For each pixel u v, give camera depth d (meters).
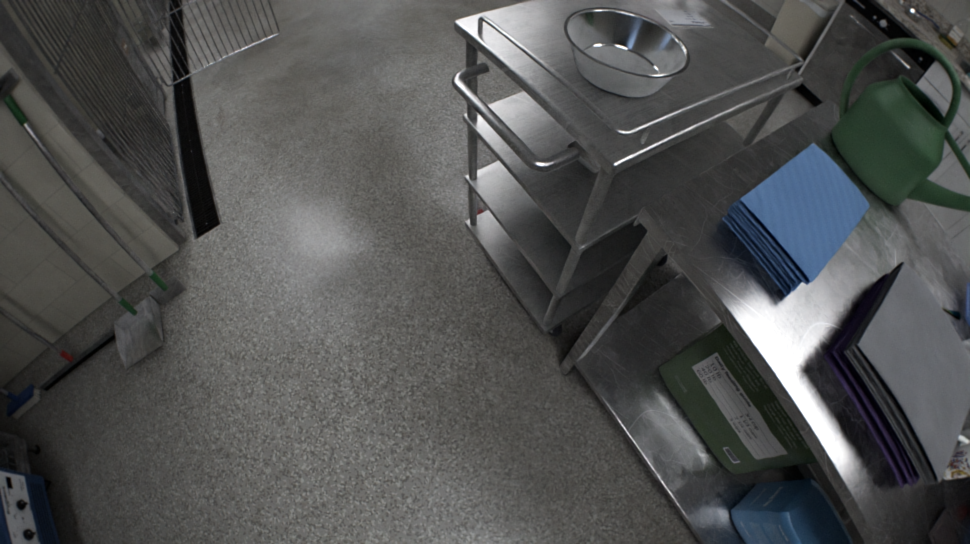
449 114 1.849
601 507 1.193
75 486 1.069
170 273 1.478
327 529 1.135
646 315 1.249
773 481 1.032
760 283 0.514
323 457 1.230
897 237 0.569
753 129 0.934
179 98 1.957
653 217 0.549
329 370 1.350
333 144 1.764
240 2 2.451
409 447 1.259
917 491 0.381
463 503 1.193
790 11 1.947
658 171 0.929
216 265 1.499
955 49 1.223
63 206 0.982
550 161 0.663
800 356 0.471
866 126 0.558
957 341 0.391
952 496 0.368
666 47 0.661
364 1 2.338
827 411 0.439
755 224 0.502
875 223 0.577
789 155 0.626
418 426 1.288
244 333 1.389
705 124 0.646
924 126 0.455
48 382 1.192
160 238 1.411
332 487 1.192
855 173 0.621
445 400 1.325
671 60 0.655
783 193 0.514
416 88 1.928
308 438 1.252
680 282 1.300
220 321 1.403
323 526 1.138
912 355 0.384
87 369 1.278
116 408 1.228
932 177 1.506
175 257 1.510
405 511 1.175
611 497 1.207
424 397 1.327
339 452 1.240
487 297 1.477
